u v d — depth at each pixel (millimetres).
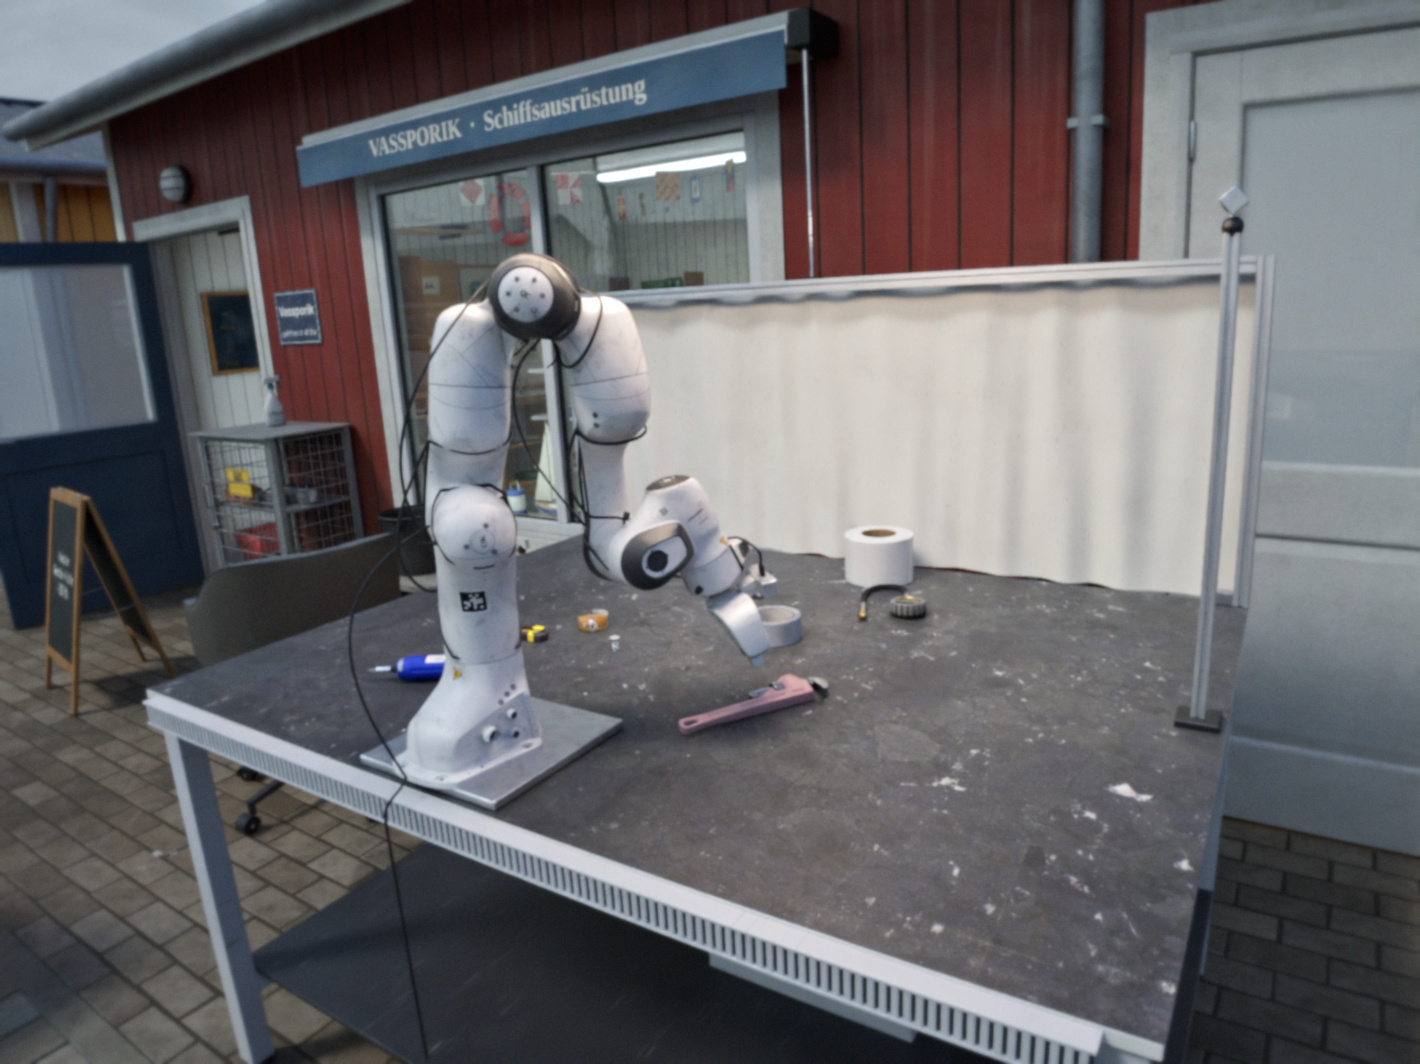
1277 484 2325
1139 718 1358
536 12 3287
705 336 2361
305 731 1462
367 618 2012
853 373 2187
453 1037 1628
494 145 3303
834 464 2254
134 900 2446
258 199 4468
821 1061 1538
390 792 1265
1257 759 2495
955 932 923
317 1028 1972
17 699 3885
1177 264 1717
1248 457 1725
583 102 3045
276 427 4436
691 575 1363
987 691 1483
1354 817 2386
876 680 1551
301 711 1539
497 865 1153
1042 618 1797
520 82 3233
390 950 1868
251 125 4375
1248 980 1959
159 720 1595
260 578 2545
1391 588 2233
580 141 3301
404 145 3561
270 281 4556
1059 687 1482
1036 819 1114
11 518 4770
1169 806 1122
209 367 5762
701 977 1755
